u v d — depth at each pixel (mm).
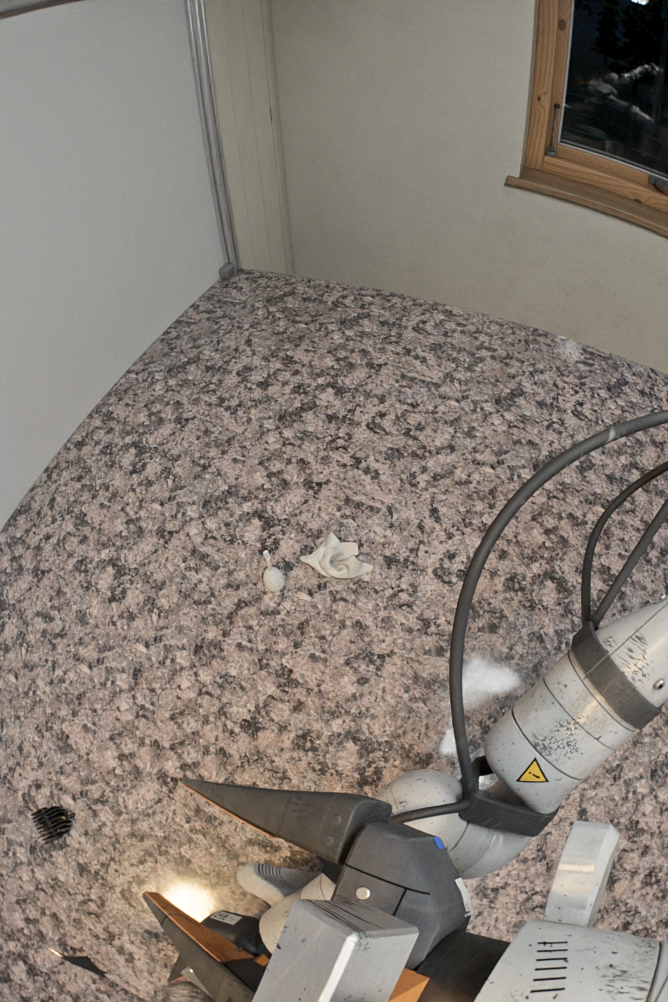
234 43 839
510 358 921
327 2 810
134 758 518
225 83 902
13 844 418
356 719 553
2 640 605
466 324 987
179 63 667
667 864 381
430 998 91
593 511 710
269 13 865
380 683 579
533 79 903
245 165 1142
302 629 625
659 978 62
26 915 353
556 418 825
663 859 387
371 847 148
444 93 951
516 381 882
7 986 269
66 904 378
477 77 878
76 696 563
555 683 243
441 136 1061
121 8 468
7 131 445
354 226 1409
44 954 320
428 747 527
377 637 615
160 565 683
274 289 1088
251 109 1040
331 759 523
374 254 1465
